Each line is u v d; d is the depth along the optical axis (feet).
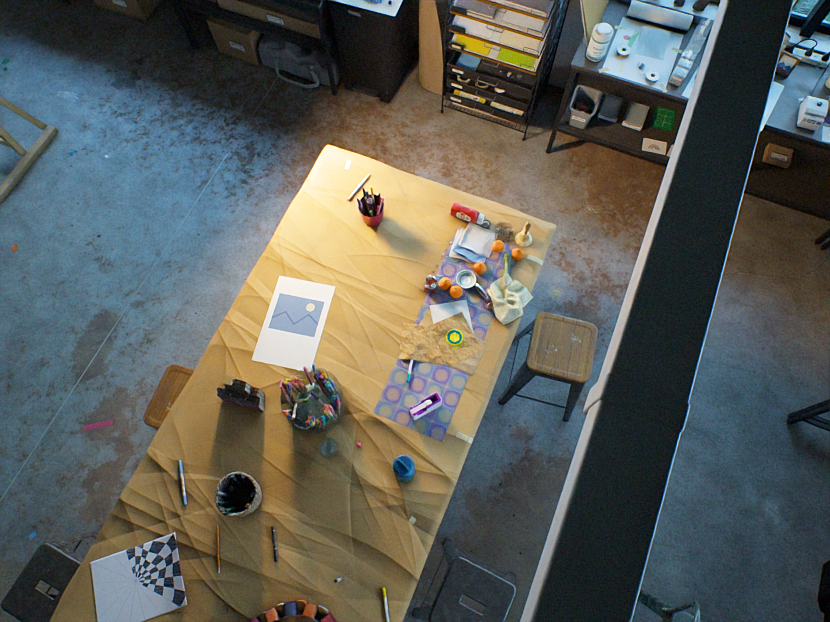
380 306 9.399
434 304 9.397
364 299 9.448
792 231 13.123
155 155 14.111
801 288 12.608
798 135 10.728
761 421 11.565
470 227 9.886
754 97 2.195
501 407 11.735
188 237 13.265
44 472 11.379
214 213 13.490
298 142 14.199
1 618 10.445
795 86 11.123
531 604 1.619
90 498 11.188
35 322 12.545
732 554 10.679
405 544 8.057
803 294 12.556
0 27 15.719
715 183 2.057
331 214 10.042
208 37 15.491
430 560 10.707
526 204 13.472
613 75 11.278
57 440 11.605
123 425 11.699
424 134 14.238
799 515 10.911
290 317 9.344
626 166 13.821
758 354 12.074
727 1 2.384
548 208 13.425
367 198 9.709
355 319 9.322
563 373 9.799
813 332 12.236
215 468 8.491
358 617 7.754
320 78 14.588
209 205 13.571
